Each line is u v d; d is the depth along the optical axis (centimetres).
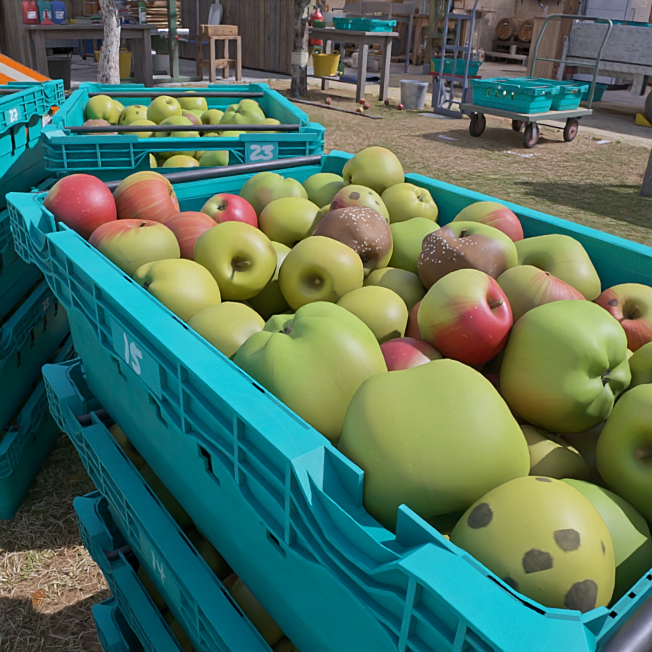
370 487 25.2
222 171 69.1
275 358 31.7
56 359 140.0
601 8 931.8
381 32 648.7
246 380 30.4
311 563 26.2
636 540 29.6
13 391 120.5
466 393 25.5
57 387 62.8
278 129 99.5
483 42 1382.8
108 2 317.3
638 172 435.6
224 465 31.0
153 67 869.9
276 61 909.6
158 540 45.7
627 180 414.6
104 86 135.0
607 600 21.8
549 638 18.4
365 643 30.4
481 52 1356.8
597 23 646.0
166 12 758.2
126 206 57.2
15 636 99.3
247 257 47.3
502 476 24.8
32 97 120.4
